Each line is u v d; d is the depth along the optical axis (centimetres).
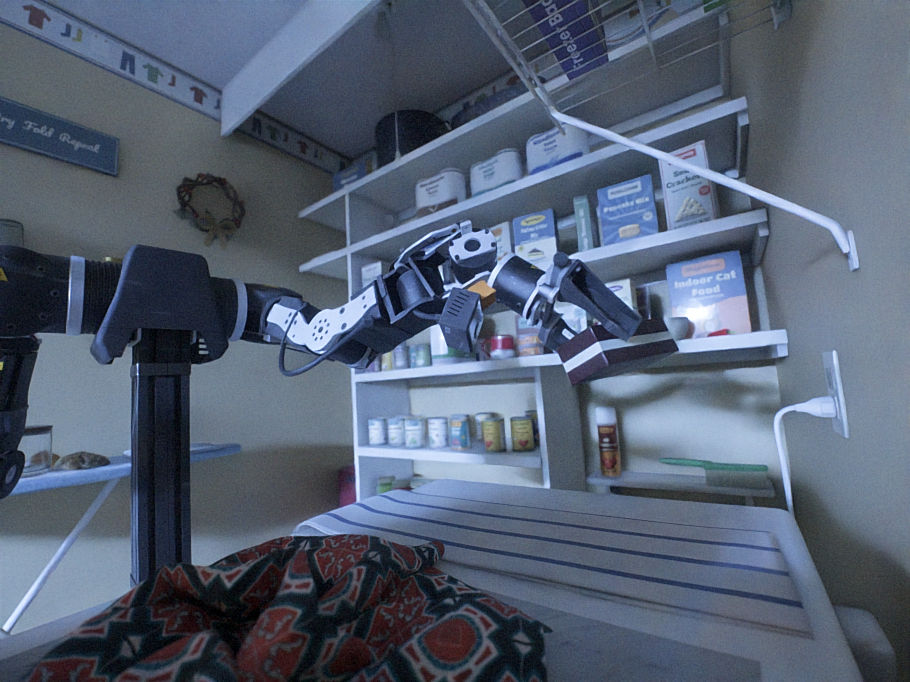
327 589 29.6
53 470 102.9
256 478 167.6
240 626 25.9
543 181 125.1
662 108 134.2
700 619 26.5
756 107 81.0
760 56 67.7
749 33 73.8
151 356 52.4
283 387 183.0
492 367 129.3
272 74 147.3
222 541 153.3
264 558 26.3
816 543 80.0
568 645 24.9
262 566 25.8
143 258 50.2
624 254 112.5
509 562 36.9
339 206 193.5
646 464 133.9
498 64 171.5
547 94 58.8
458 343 43.9
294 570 23.7
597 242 123.0
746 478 108.4
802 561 33.1
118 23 136.9
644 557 36.0
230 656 19.1
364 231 184.3
